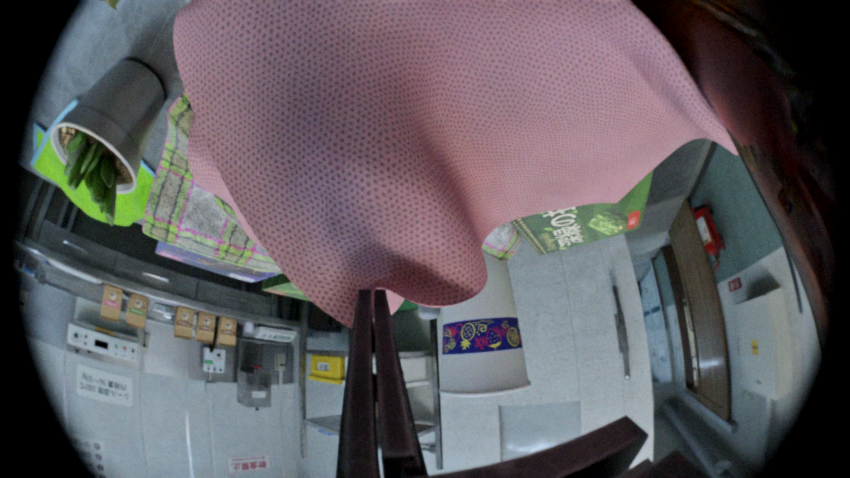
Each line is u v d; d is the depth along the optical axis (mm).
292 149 87
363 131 89
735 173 1033
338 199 91
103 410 674
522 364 228
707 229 1442
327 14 75
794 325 526
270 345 1921
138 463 699
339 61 85
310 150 87
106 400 722
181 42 62
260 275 319
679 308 2790
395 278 113
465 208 132
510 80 102
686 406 2237
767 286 814
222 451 1245
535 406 1025
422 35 91
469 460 1031
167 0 64
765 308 731
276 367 1892
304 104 85
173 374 1204
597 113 105
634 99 96
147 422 905
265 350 1870
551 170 147
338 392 1666
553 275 1149
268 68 77
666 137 113
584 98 99
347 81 87
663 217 2296
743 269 1101
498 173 145
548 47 86
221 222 206
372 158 89
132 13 59
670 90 69
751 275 999
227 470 1195
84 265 586
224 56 69
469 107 113
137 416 864
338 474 63
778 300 667
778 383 513
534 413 1014
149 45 79
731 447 899
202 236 195
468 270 108
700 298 1886
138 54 80
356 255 104
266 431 1599
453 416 1163
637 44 63
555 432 929
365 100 89
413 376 1229
